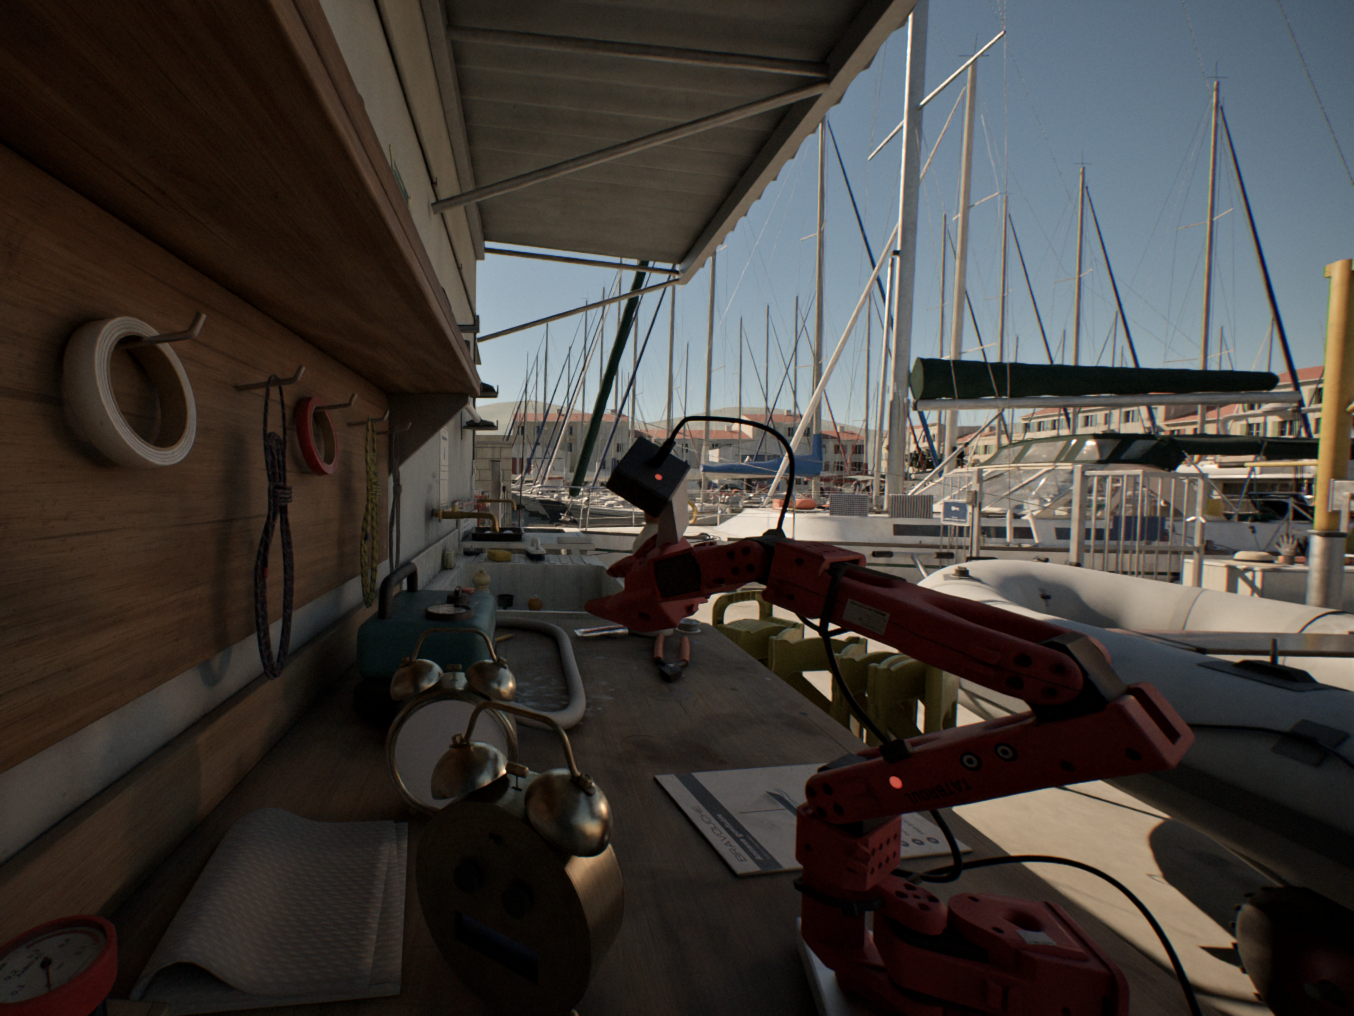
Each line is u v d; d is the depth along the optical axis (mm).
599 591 2095
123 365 396
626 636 1105
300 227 406
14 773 336
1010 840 1870
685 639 1051
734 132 2067
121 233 393
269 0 215
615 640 1091
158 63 247
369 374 963
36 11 220
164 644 446
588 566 2099
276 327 638
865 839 290
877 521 7055
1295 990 1187
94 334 344
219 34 231
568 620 1246
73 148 312
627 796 547
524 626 1161
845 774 286
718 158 2228
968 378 7881
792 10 1511
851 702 280
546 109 2093
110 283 383
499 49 1818
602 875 304
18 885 316
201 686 530
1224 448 6704
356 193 357
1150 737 206
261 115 282
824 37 1607
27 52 242
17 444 314
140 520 416
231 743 546
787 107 1905
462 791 323
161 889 417
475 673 497
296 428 679
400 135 1318
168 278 445
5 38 234
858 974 301
